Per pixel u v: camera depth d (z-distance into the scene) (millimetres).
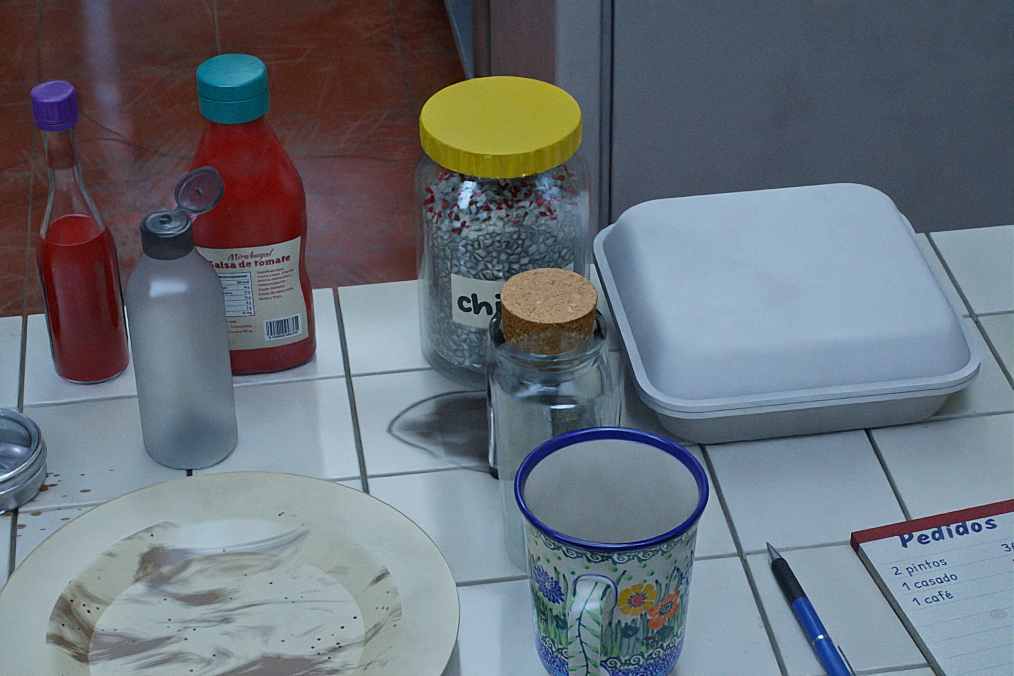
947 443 1287
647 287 1301
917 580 1177
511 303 1222
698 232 1344
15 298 3148
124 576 1188
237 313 1323
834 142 2530
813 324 1262
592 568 1043
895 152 2549
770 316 1270
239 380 1348
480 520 1235
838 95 2495
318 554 1200
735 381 1249
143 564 1196
